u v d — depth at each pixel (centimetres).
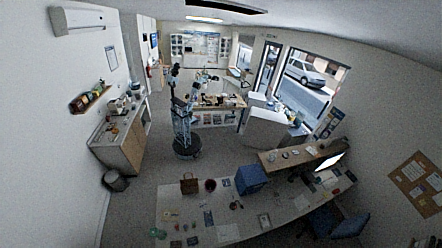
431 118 68.5
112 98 196.5
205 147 273.7
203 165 237.4
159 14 306.0
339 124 194.3
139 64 351.2
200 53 703.8
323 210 142.9
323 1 68.7
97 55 146.3
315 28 173.7
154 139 270.1
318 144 166.0
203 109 254.2
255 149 286.9
